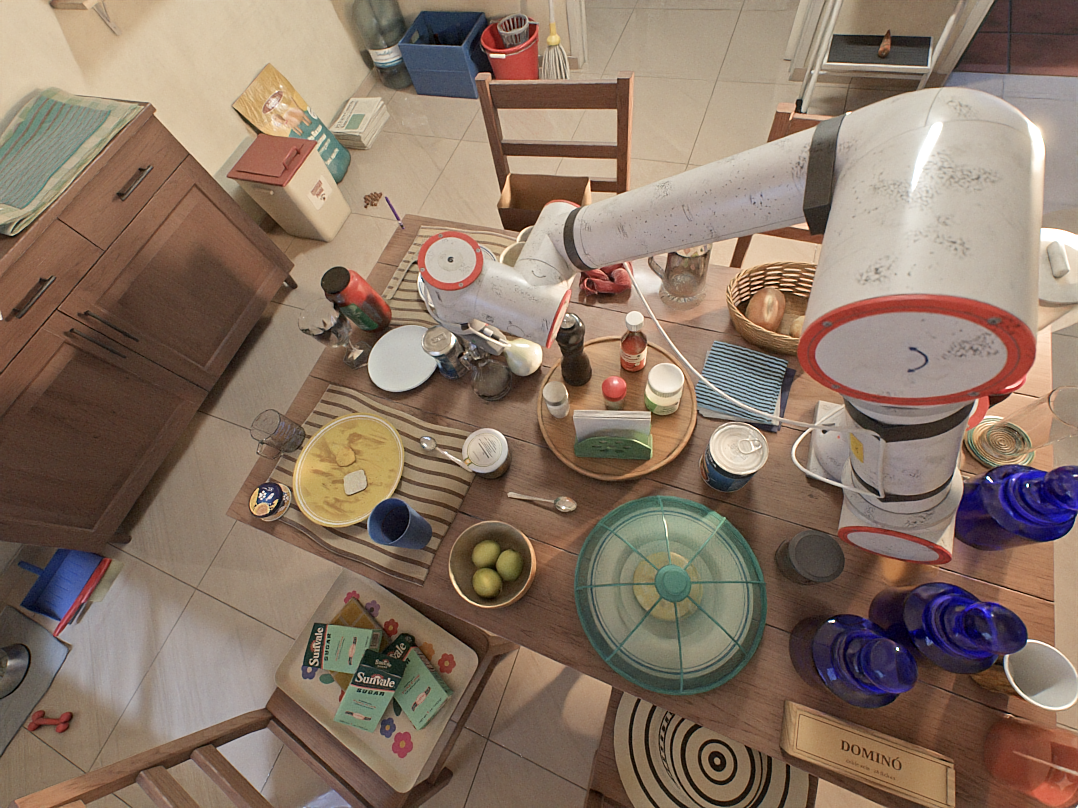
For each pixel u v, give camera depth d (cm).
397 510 82.8
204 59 197.8
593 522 83.0
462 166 240.8
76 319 146.1
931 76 205.8
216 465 191.2
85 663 166.2
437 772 120.1
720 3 260.4
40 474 148.0
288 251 236.5
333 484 93.9
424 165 246.1
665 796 89.2
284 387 201.7
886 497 49.2
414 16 264.2
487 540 80.6
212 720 151.4
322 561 167.0
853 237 29.4
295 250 235.9
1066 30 210.4
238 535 176.7
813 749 62.2
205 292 180.9
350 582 116.0
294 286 223.4
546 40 250.5
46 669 166.8
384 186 244.6
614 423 74.6
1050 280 63.8
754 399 85.9
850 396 34.4
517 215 122.3
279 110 225.4
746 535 78.0
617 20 270.0
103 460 163.4
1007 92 201.7
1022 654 62.8
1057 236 66.4
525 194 131.3
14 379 136.4
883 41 183.1
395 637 108.9
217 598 167.9
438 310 63.1
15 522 145.2
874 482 49.0
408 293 111.8
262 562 170.7
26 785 152.8
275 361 208.5
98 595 173.9
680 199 46.1
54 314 140.9
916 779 59.3
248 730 101.2
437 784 122.0
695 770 81.0
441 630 106.7
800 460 81.4
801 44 212.2
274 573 168.2
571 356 82.2
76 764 152.8
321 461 96.3
